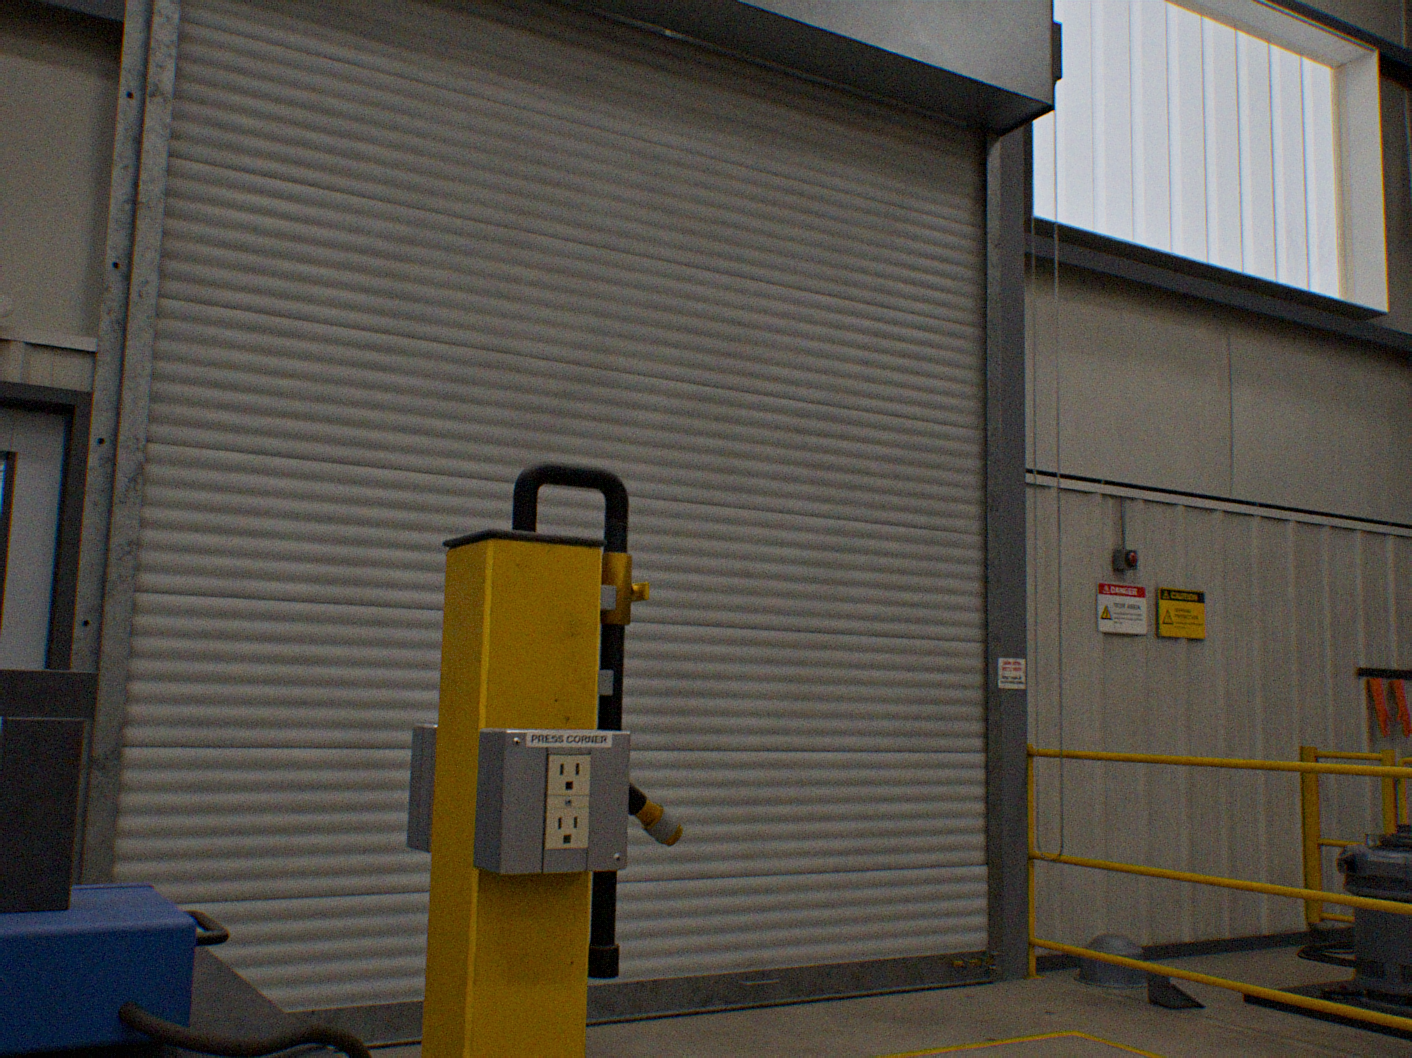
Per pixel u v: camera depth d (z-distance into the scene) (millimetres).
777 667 5716
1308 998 5006
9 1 4684
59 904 1146
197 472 4615
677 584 5517
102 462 4506
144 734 4436
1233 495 7656
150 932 1106
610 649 1155
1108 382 7205
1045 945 6132
